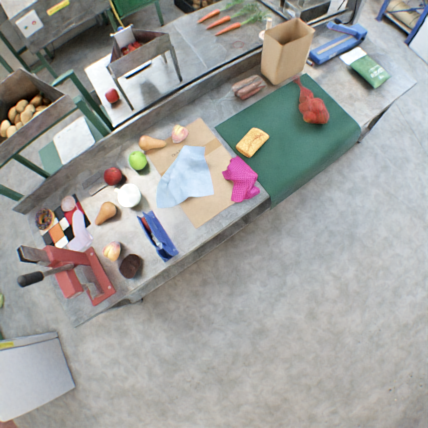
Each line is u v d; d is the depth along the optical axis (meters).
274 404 1.399
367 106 1.237
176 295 1.669
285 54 1.087
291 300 1.655
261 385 1.452
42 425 1.202
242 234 1.814
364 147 2.047
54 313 1.588
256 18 1.436
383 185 1.932
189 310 1.635
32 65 2.469
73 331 1.550
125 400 1.387
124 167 1.124
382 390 1.387
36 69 1.986
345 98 1.251
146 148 1.108
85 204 1.064
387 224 1.823
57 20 1.757
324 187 1.929
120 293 0.938
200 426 1.336
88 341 1.532
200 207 1.056
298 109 1.219
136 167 1.067
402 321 1.566
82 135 1.553
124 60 0.949
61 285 0.730
